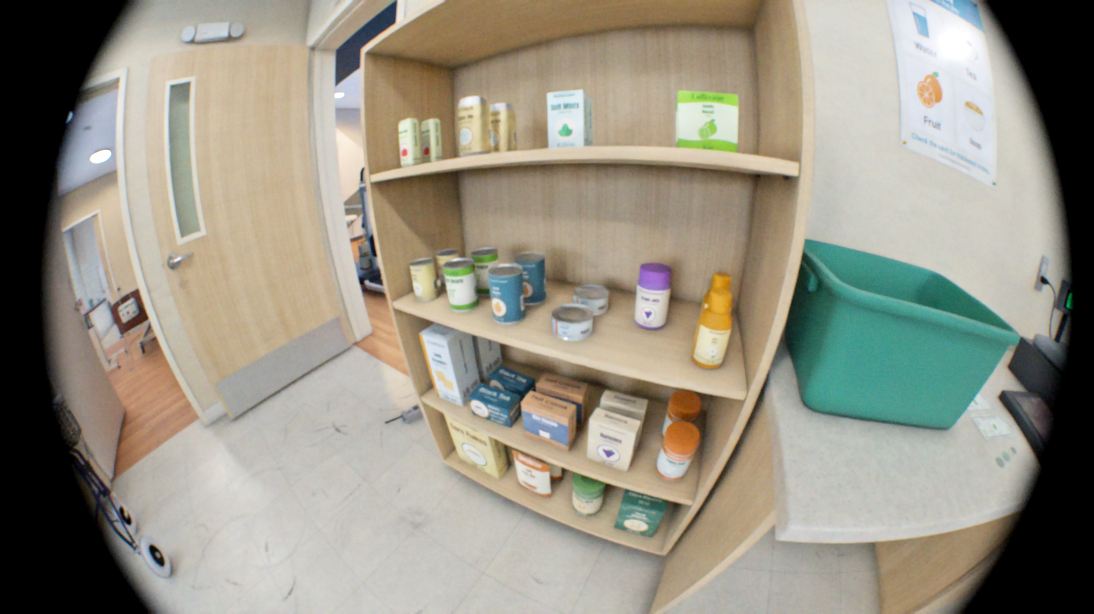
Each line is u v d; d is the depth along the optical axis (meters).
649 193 0.678
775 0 0.235
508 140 0.602
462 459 1.035
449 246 0.942
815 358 0.296
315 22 1.018
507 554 0.749
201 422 0.914
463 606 0.561
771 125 0.393
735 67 0.473
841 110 0.398
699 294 0.708
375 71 0.550
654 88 0.575
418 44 0.542
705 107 0.330
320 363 1.648
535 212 0.837
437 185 0.845
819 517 0.171
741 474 0.388
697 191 0.625
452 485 0.997
